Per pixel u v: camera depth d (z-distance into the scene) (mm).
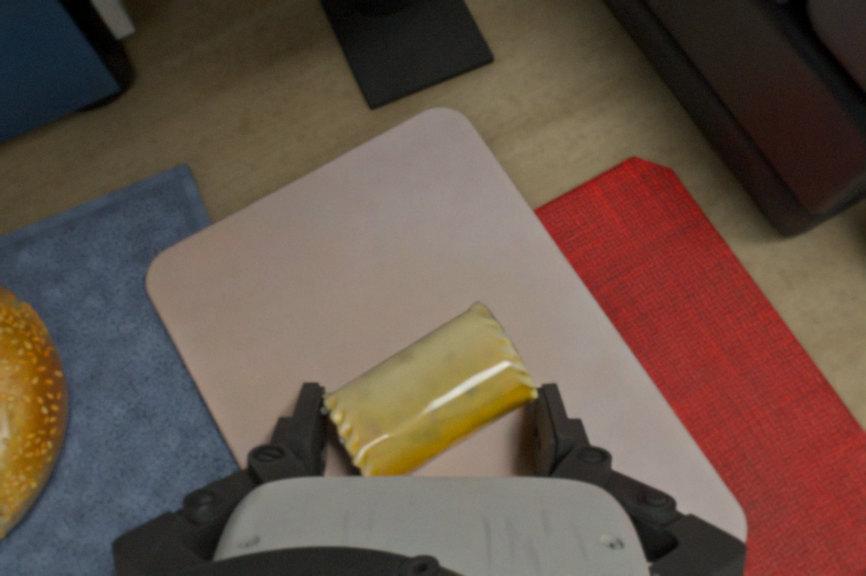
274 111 347
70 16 292
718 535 220
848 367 311
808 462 299
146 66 354
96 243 326
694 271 321
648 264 322
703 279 320
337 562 80
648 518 227
